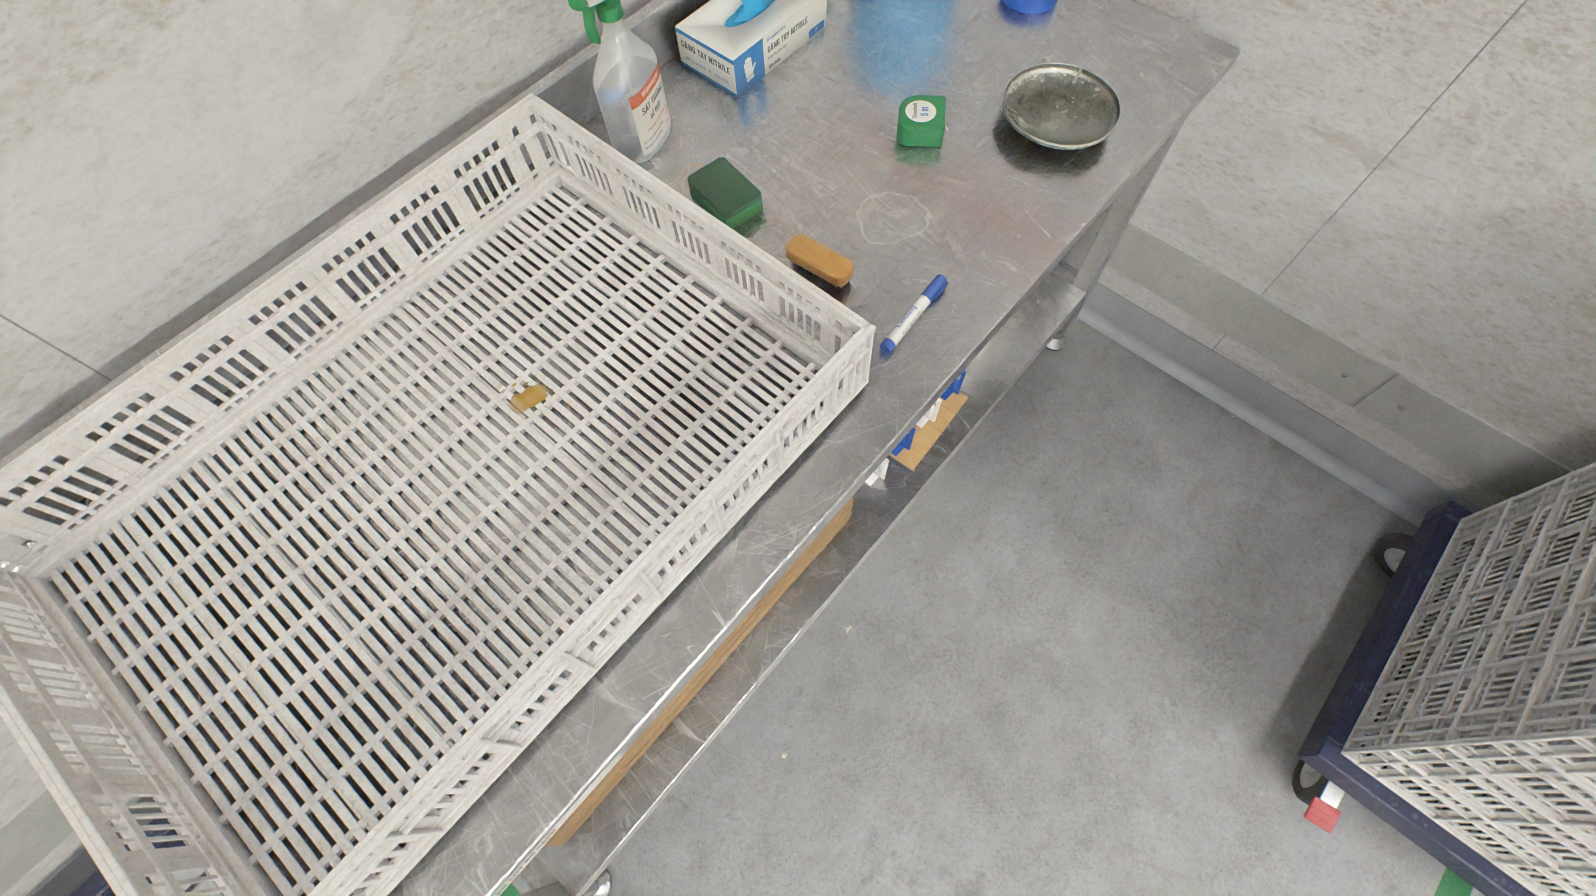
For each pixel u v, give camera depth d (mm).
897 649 1576
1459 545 1403
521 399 897
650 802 1242
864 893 1387
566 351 926
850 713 1523
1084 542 1669
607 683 766
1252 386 1733
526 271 996
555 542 820
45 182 742
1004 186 1045
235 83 817
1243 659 1554
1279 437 1769
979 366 1592
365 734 738
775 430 737
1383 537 1593
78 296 822
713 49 1083
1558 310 1202
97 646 787
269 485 856
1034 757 1481
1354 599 1603
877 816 1441
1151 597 1613
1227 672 1544
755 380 917
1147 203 1575
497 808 718
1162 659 1557
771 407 887
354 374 920
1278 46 1202
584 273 978
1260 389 1723
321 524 834
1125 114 1100
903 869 1402
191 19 754
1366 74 1148
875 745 1496
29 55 680
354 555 818
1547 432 1353
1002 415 1810
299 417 893
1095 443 1773
